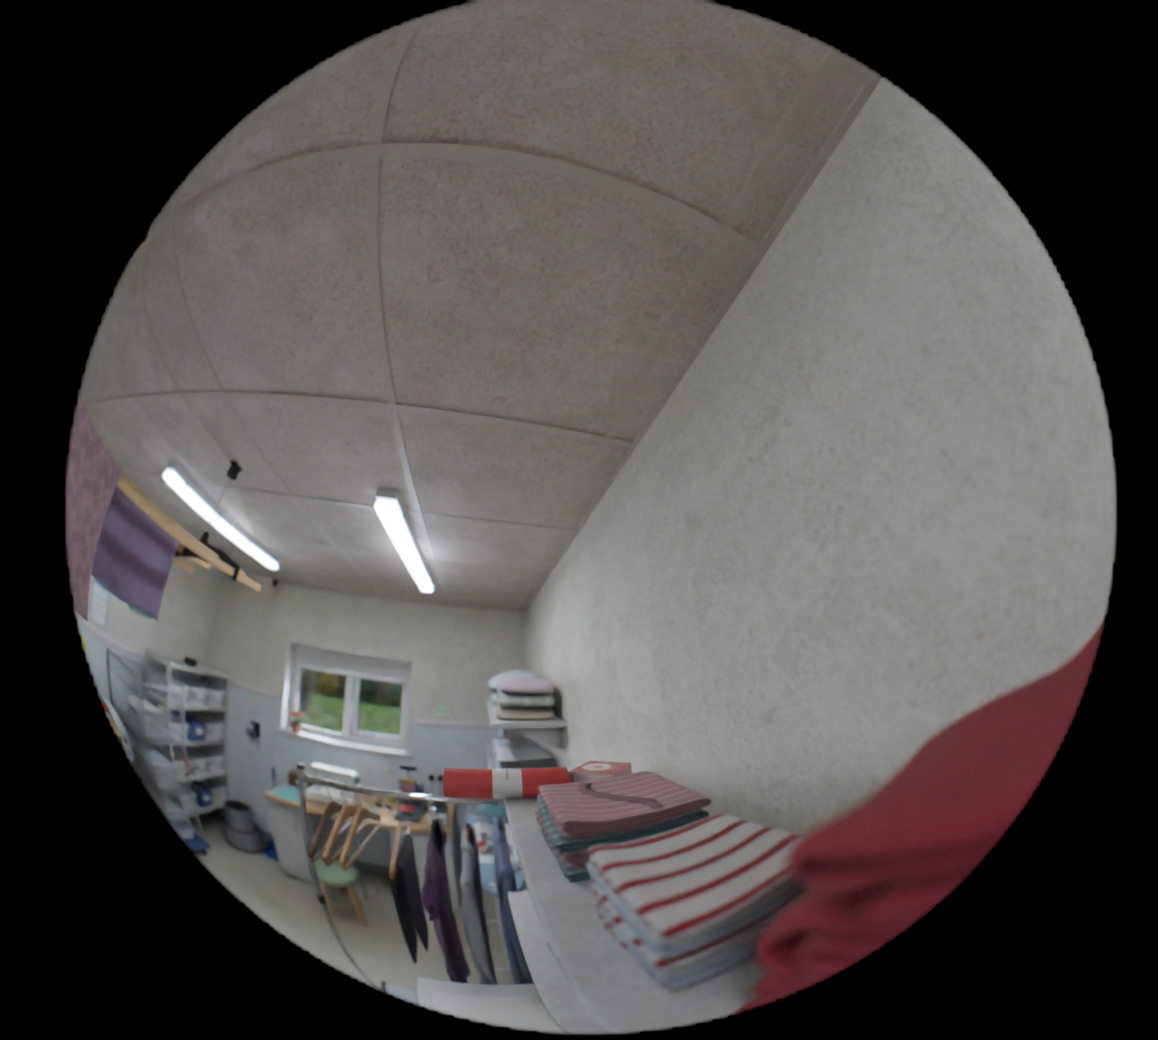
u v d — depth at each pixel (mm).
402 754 1955
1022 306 84
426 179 316
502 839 672
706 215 397
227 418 640
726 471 544
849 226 269
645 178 349
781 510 417
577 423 853
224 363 486
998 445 147
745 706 412
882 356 266
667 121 261
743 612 460
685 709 547
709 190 358
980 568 161
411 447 887
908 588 231
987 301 126
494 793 493
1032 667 85
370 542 1477
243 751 1360
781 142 255
